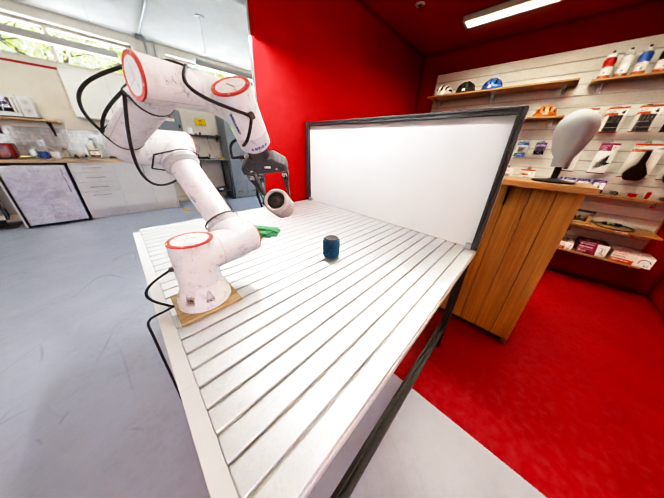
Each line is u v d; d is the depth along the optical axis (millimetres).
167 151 672
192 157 721
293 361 490
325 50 1701
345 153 1562
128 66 367
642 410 1087
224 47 3717
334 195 1766
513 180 1058
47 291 1722
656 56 1665
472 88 2347
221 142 4612
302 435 374
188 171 691
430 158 1154
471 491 800
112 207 3377
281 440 358
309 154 1833
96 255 2280
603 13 1786
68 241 2554
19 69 2745
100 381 1105
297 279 793
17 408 980
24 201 2737
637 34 1705
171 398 1046
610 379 1234
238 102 415
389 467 852
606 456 912
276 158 573
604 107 1899
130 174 3411
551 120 2021
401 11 1899
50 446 866
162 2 2659
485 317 1460
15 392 1041
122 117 465
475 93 2348
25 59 2754
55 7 2706
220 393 421
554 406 1087
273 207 689
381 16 1983
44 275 1916
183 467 827
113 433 913
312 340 545
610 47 1796
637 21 1690
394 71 2423
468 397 1110
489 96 2423
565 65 1987
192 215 3651
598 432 991
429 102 2884
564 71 2001
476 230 1090
